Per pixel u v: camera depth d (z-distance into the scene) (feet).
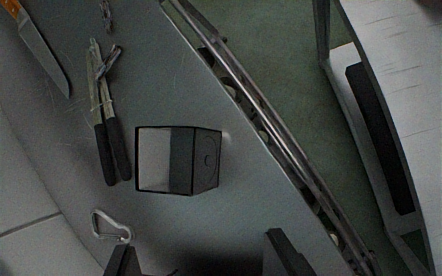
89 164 1.104
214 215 1.167
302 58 3.451
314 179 4.266
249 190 1.104
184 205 1.159
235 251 1.233
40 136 1.043
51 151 1.081
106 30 0.781
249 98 2.150
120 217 1.217
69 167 1.117
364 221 4.496
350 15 1.164
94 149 1.068
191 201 1.148
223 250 1.237
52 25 0.762
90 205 1.204
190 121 0.993
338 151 4.047
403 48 1.218
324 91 3.655
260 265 1.250
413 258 2.995
